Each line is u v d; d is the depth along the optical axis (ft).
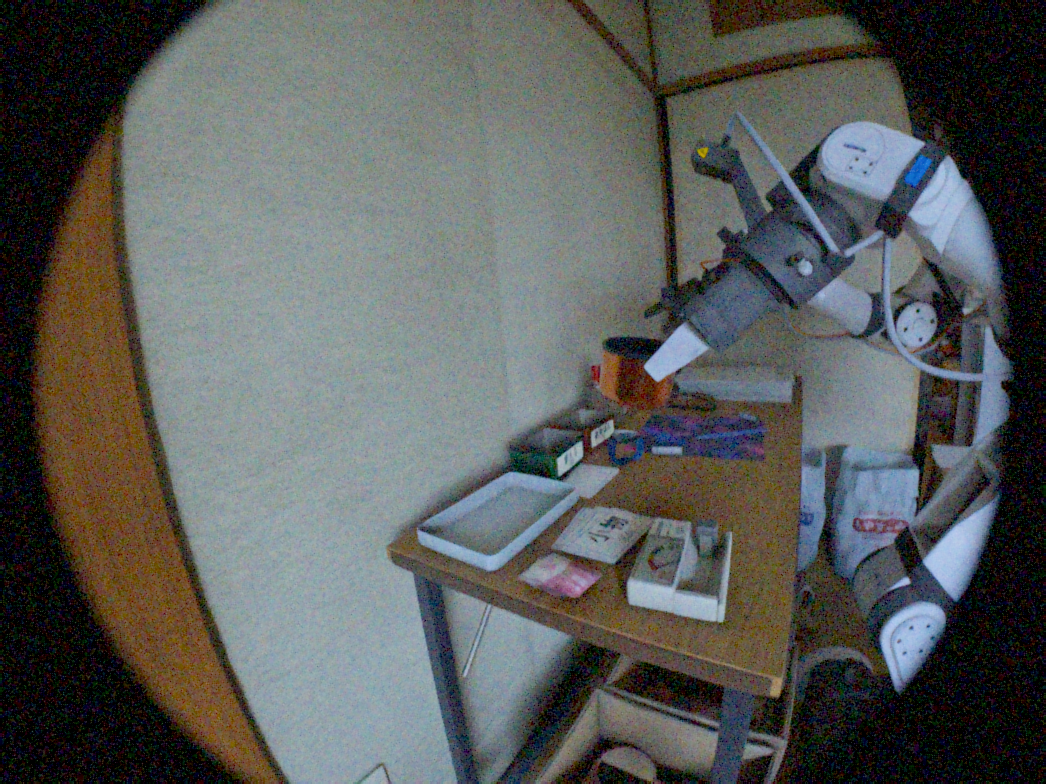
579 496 2.211
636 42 5.106
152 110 1.187
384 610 2.075
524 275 3.059
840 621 4.000
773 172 5.132
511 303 2.933
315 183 1.731
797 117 4.831
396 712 2.121
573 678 3.843
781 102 4.889
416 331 2.229
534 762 3.035
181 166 1.299
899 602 1.771
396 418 2.132
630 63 4.773
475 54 2.544
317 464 1.781
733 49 5.034
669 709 2.570
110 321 1.122
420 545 1.872
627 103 4.779
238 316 1.501
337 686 1.833
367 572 1.993
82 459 1.055
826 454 5.403
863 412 5.067
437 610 1.945
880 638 1.787
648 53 5.516
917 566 1.774
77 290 1.034
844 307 2.246
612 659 4.031
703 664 1.110
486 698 2.779
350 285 1.897
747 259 1.273
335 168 1.805
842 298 2.230
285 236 1.637
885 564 2.007
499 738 2.913
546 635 3.444
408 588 2.208
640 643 1.217
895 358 4.759
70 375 1.029
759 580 1.407
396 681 2.129
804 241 1.134
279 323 1.634
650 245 5.465
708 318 1.231
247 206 1.504
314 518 1.768
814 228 1.117
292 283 1.672
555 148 3.395
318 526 1.783
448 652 2.007
